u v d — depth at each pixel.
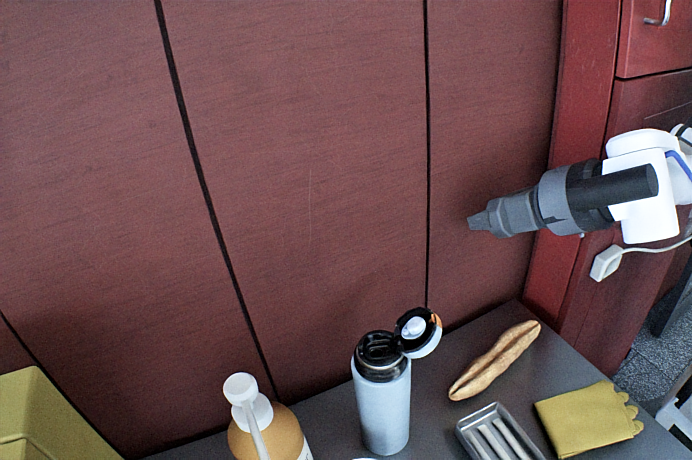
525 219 0.487
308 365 0.636
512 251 0.747
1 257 0.350
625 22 0.436
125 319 0.453
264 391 0.621
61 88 0.317
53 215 0.362
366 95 0.464
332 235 0.536
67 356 0.436
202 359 0.535
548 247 0.716
